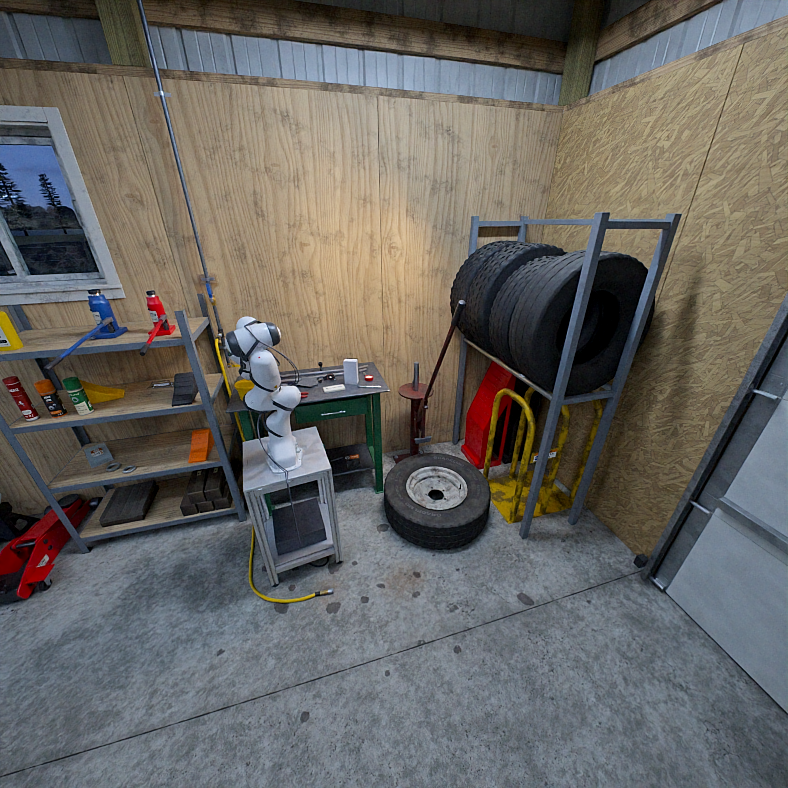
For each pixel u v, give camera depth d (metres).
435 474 2.440
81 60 1.558
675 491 1.736
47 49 1.504
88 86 1.498
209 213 1.837
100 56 1.560
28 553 1.984
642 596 1.794
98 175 1.642
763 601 1.379
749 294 1.339
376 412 2.189
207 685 1.453
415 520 1.991
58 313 1.845
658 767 1.219
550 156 2.202
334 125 1.816
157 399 1.894
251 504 1.569
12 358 1.501
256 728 1.327
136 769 1.219
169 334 1.718
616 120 1.774
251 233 1.934
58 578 1.892
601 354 1.762
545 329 1.531
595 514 2.289
